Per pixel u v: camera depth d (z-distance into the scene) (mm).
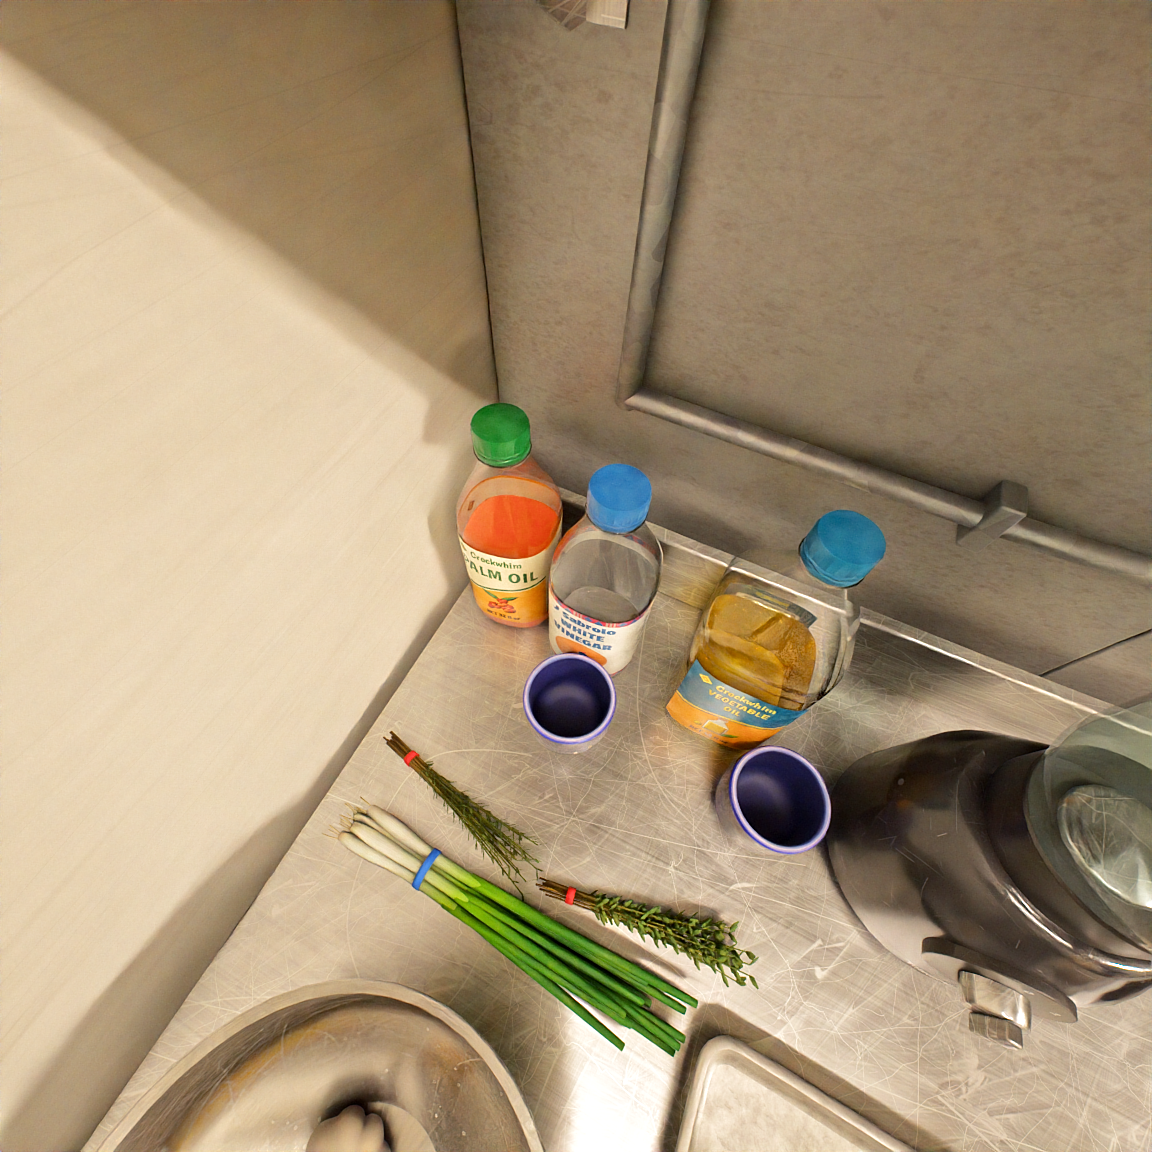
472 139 320
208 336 228
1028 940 297
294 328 265
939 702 496
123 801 285
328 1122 335
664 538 492
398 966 392
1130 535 333
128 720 268
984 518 339
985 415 314
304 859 426
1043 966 299
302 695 398
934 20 211
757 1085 363
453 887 397
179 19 181
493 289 398
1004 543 375
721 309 333
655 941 395
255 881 442
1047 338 272
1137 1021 393
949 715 505
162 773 302
